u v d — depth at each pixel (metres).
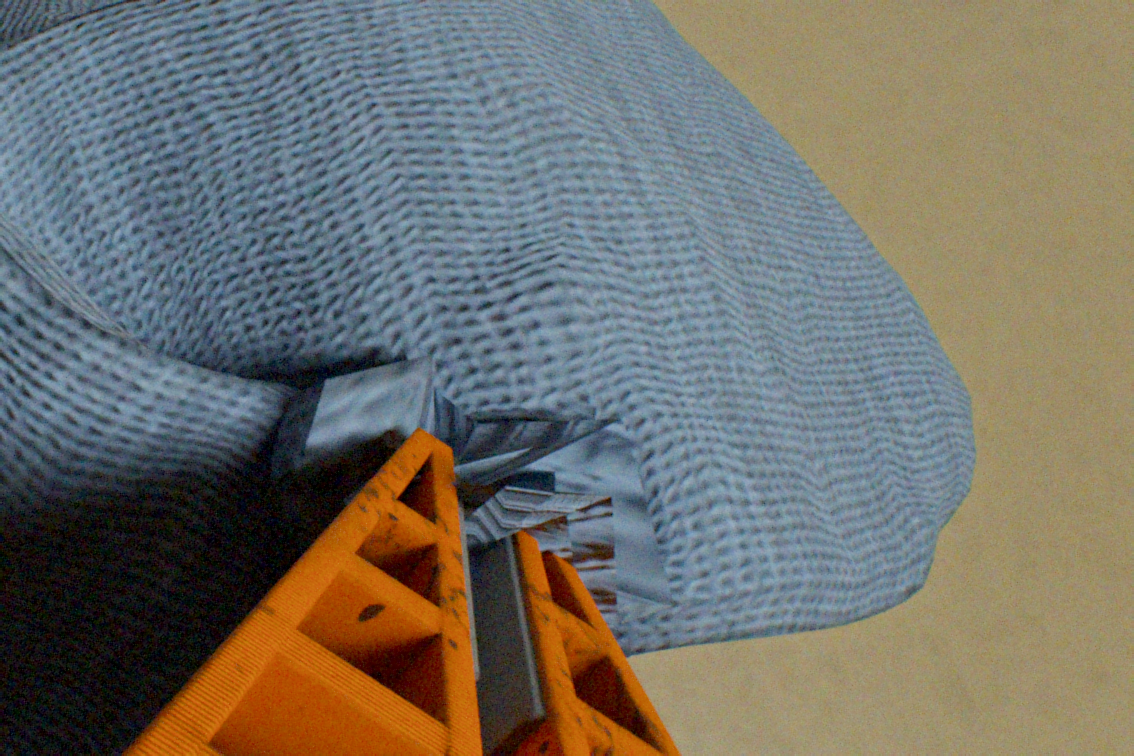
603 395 0.111
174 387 0.105
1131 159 0.219
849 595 0.122
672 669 0.167
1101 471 0.193
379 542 0.084
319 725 0.060
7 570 0.111
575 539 0.095
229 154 0.122
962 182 0.209
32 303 0.105
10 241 0.109
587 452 0.106
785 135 0.205
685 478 0.110
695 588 0.107
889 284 0.162
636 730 0.078
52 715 0.115
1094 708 0.178
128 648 0.112
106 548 0.108
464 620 0.074
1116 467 0.194
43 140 0.125
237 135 0.122
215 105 0.123
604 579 0.096
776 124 0.205
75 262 0.127
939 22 0.221
